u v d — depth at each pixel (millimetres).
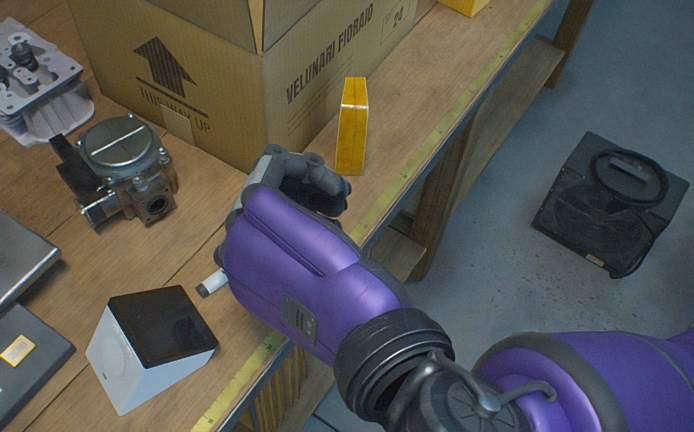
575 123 2135
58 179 789
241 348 680
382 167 835
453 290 1743
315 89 776
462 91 925
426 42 981
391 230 1639
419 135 871
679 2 2556
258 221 489
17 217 754
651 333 1709
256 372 666
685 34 2443
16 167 795
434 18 1015
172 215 770
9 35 844
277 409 1274
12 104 767
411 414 388
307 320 485
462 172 1390
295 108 750
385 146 855
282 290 493
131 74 786
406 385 422
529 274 1789
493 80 946
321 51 738
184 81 728
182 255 740
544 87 2225
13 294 646
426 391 385
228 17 597
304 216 480
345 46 792
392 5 868
